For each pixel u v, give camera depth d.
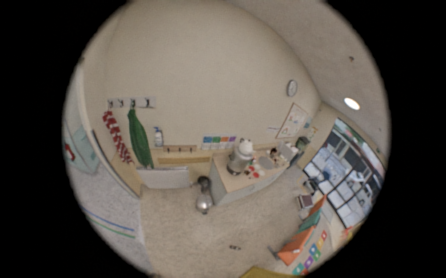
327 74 0.705
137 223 0.484
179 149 0.995
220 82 0.796
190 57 0.564
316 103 1.987
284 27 0.418
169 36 0.373
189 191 1.481
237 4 0.278
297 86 1.219
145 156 0.750
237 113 1.077
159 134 0.763
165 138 0.882
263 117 1.294
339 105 1.209
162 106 0.699
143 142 0.647
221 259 0.446
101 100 0.270
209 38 0.509
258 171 1.302
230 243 0.754
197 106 0.847
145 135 0.727
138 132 0.592
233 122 1.131
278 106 1.295
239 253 0.573
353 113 0.764
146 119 0.682
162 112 0.728
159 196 1.140
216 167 1.187
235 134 1.256
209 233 0.874
